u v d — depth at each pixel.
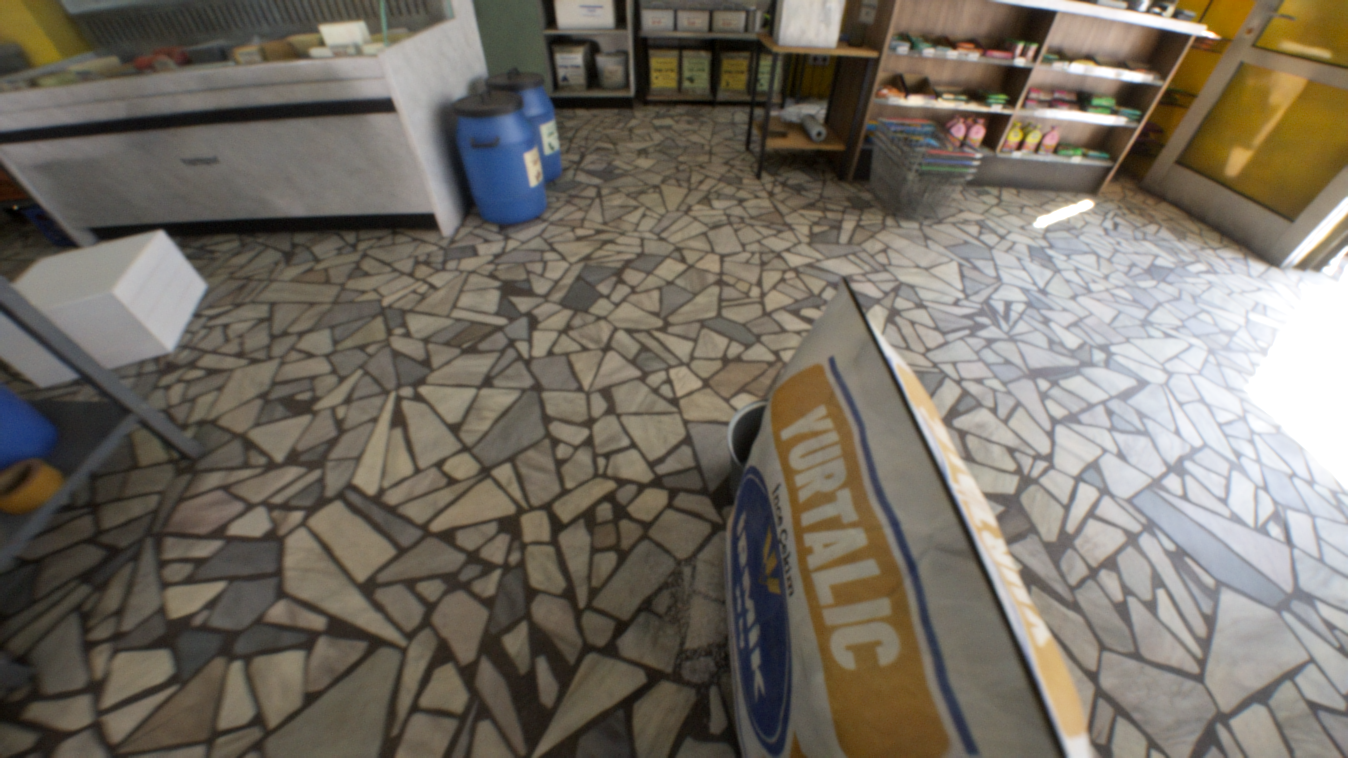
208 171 1.597
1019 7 1.850
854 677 0.314
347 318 1.437
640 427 1.137
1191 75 2.262
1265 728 0.641
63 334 0.754
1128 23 1.860
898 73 2.074
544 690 0.728
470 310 1.475
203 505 0.943
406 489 0.996
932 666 0.288
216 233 1.855
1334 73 1.553
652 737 0.684
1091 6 1.687
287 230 1.862
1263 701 0.671
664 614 0.822
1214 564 0.862
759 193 2.176
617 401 1.198
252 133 1.508
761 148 2.193
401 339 1.365
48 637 0.722
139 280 1.244
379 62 1.373
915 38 1.903
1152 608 0.806
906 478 0.373
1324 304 1.647
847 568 0.363
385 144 1.565
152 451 1.040
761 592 0.513
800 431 0.473
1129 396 1.233
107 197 1.641
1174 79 2.364
